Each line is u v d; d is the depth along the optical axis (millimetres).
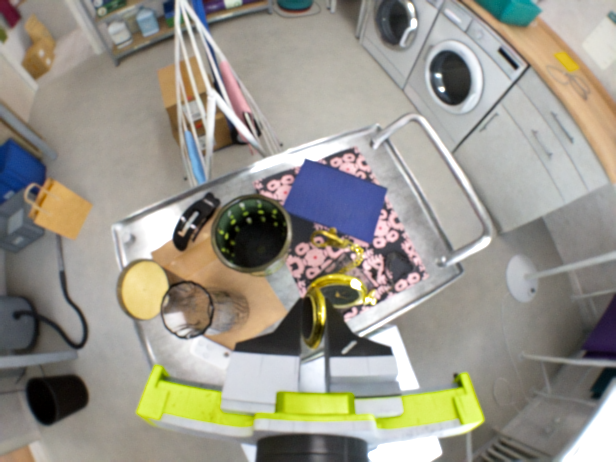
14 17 1235
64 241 1269
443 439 1069
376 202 531
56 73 1762
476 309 1312
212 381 418
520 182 1143
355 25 2044
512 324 1290
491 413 1113
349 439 91
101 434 938
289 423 92
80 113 1584
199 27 621
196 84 1123
